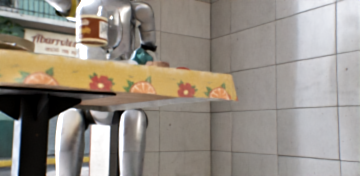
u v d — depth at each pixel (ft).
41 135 3.333
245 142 6.777
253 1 6.822
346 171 5.299
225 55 7.314
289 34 6.158
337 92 5.460
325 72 5.615
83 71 2.456
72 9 5.284
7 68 2.233
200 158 7.354
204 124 7.462
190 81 2.883
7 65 2.234
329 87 5.552
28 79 2.267
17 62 2.262
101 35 2.758
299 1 6.050
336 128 5.437
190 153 7.242
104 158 6.531
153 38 5.429
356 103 5.235
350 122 5.285
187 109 7.277
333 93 5.499
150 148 6.806
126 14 5.211
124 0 5.292
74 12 5.337
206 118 7.497
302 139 5.857
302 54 5.942
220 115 7.330
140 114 5.043
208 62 7.616
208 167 7.437
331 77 5.537
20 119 3.276
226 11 7.365
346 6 5.437
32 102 3.313
